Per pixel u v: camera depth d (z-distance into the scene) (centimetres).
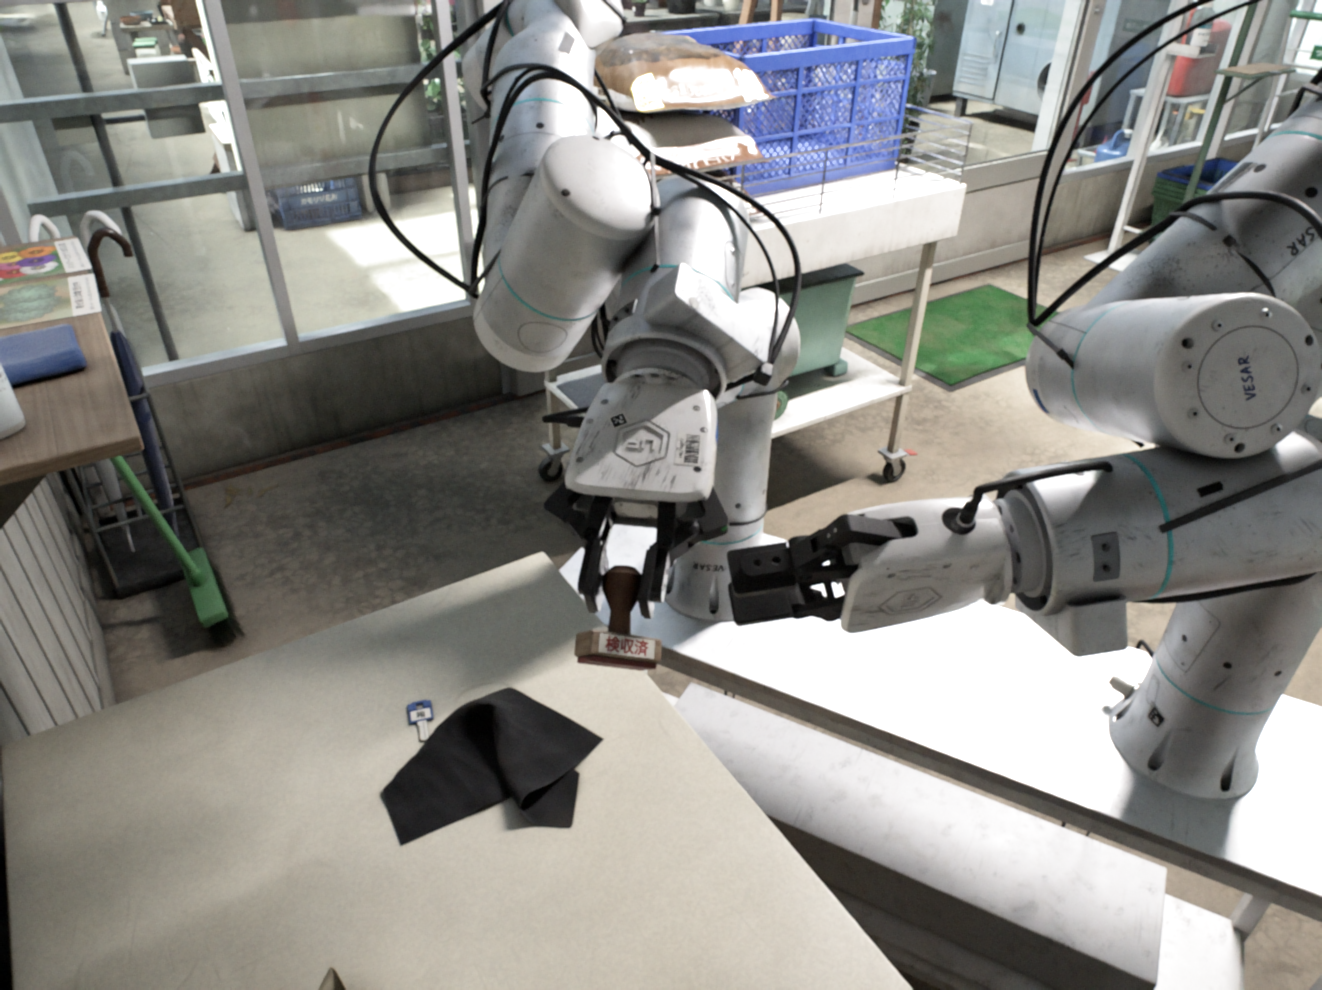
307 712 97.7
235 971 74.9
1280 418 55.6
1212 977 127.6
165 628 215.2
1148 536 56.3
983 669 117.7
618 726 96.4
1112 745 107.7
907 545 56.2
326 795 89.1
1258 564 57.4
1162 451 59.5
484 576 116.4
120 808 87.7
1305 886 93.0
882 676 116.6
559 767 90.9
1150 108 388.2
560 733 95.5
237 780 90.4
